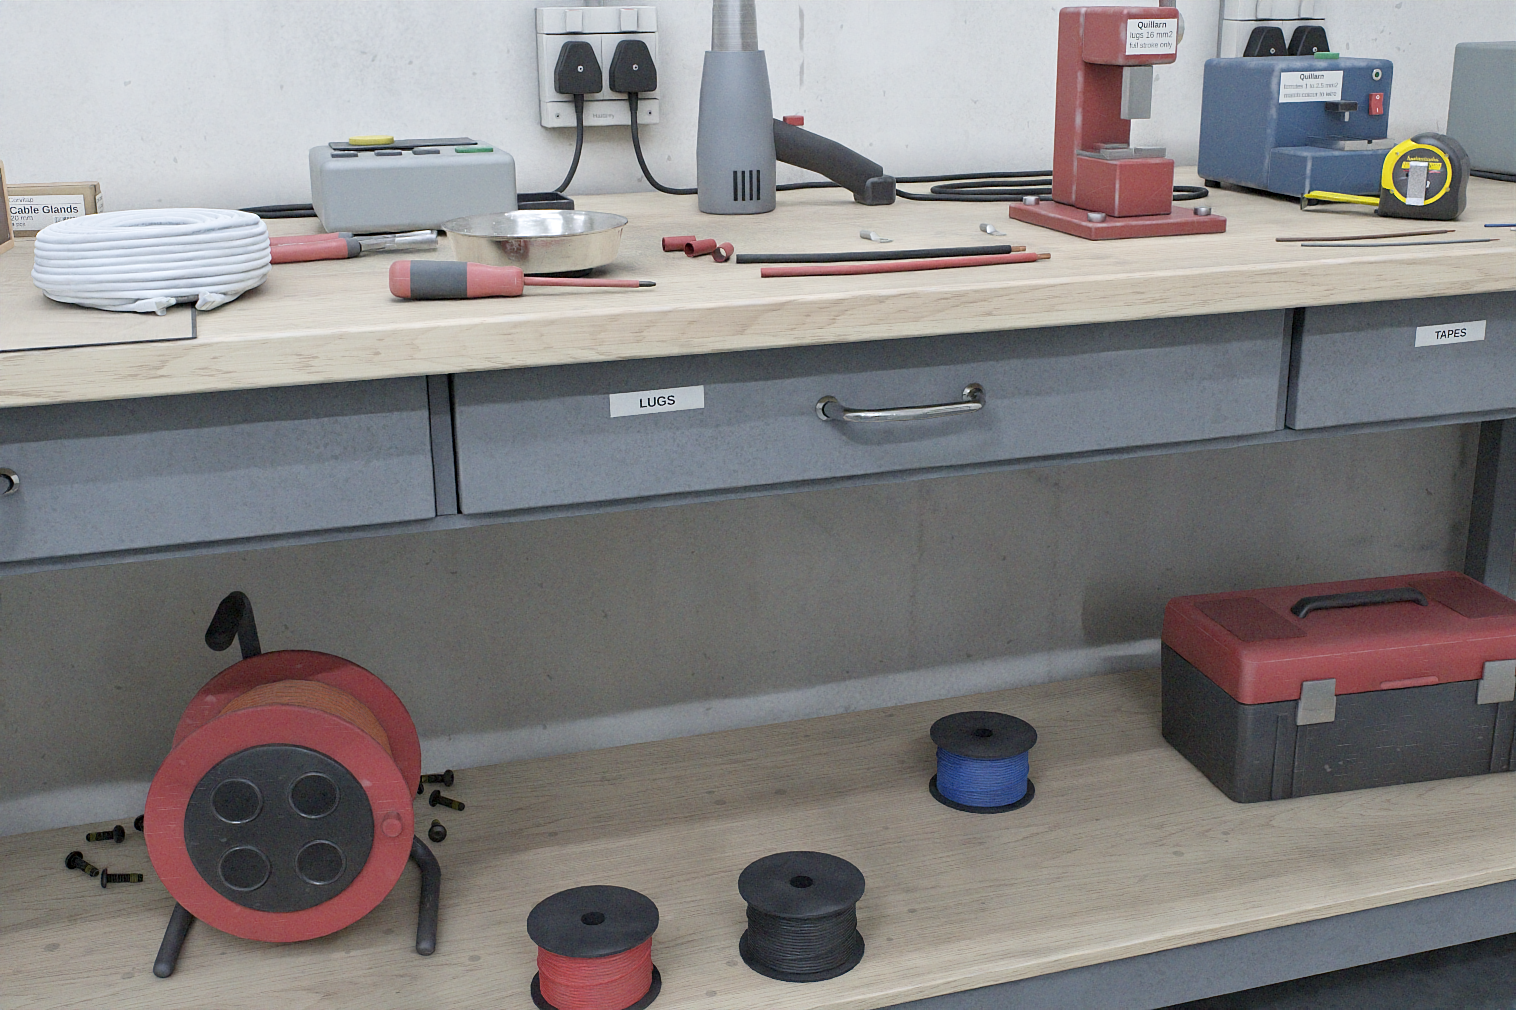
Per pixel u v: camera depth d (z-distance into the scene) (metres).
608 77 1.832
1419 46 2.184
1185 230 1.544
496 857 1.786
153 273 1.212
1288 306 1.401
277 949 1.619
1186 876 1.732
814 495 2.093
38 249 1.244
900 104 1.988
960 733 1.903
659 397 1.311
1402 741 1.901
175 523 1.223
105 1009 1.527
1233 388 1.472
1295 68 1.760
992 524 2.183
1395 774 1.914
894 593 2.167
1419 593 1.959
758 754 2.017
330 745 1.522
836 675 2.174
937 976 1.563
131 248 1.208
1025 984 1.598
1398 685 1.866
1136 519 2.250
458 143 1.665
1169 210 1.567
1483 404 1.561
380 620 1.965
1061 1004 1.618
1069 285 1.332
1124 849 1.787
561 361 1.221
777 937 1.559
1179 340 1.442
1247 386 1.476
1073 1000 1.621
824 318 1.275
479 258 1.321
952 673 2.227
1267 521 2.317
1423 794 1.900
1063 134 1.629
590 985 1.494
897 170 2.009
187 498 1.221
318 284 1.342
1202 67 2.096
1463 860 1.757
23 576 1.827
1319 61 1.775
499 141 1.856
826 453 1.368
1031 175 2.019
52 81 1.703
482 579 1.989
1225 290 1.377
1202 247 1.476
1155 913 1.664
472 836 1.830
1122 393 1.439
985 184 1.920
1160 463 2.237
